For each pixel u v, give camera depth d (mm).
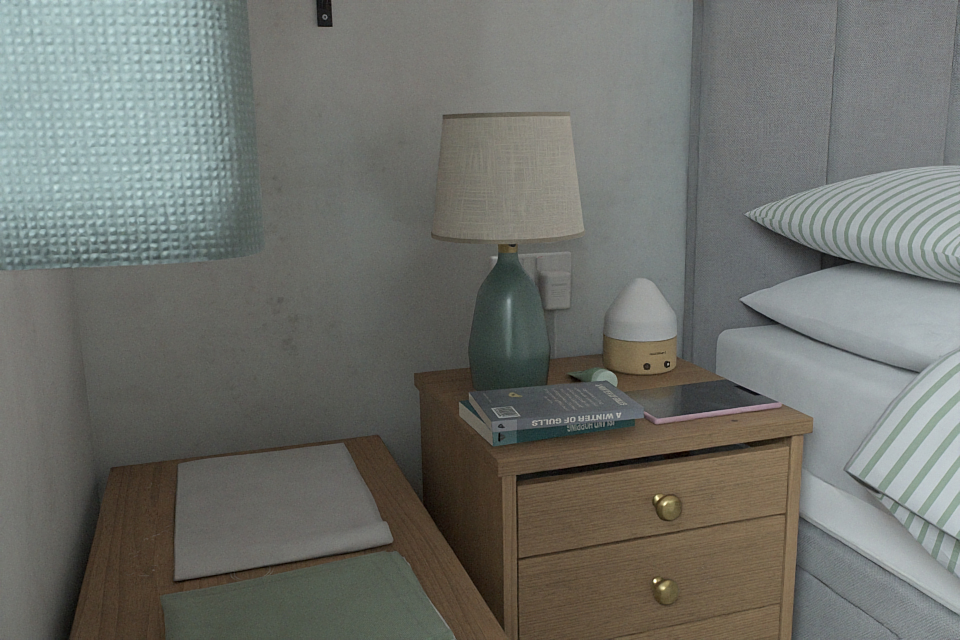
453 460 1243
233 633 829
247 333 1361
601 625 1123
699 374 1359
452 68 1376
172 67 238
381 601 880
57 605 947
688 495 1124
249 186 260
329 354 1407
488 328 1247
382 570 942
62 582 987
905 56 1526
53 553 949
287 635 824
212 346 1349
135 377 1324
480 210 1160
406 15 1339
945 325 1124
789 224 1344
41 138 236
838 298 1291
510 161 1147
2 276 822
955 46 1567
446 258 1434
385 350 1434
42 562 889
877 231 1182
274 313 1368
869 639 1184
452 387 1319
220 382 1364
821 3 1457
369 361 1429
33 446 894
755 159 1477
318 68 1316
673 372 1373
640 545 1117
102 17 232
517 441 1077
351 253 1386
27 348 907
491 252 1455
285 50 1297
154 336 1321
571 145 1205
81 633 864
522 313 1240
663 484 1109
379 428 1457
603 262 1521
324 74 1320
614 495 1091
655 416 1140
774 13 1434
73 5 231
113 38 234
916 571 1104
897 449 948
